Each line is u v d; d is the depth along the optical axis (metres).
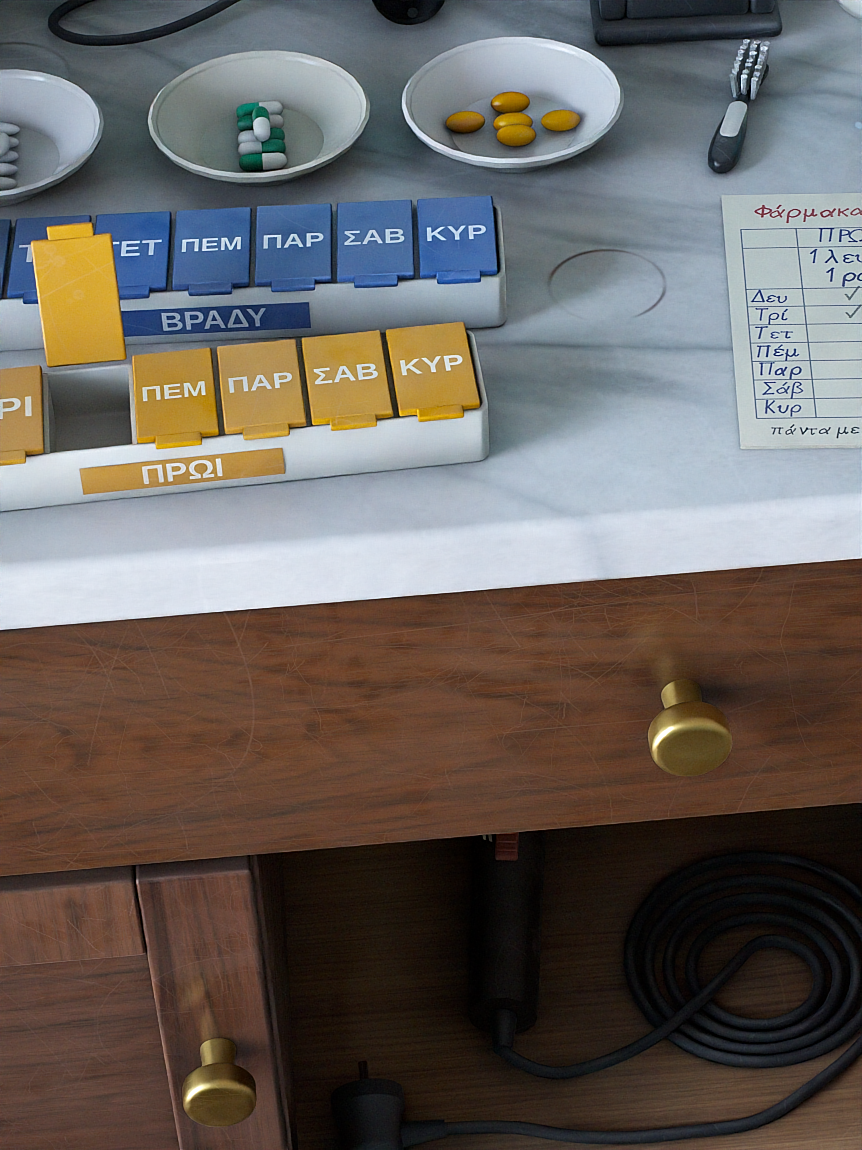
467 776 1.106
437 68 1.176
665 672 1.076
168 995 1.181
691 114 1.176
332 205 1.140
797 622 1.064
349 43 1.223
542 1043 1.402
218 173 1.126
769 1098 1.373
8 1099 1.230
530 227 1.125
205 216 1.092
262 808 1.109
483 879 1.429
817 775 1.121
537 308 1.088
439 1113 1.375
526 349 1.071
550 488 1.015
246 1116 1.190
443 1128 1.344
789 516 1.006
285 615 1.042
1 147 1.154
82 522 1.012
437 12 1.237
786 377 1.051
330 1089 1.387
